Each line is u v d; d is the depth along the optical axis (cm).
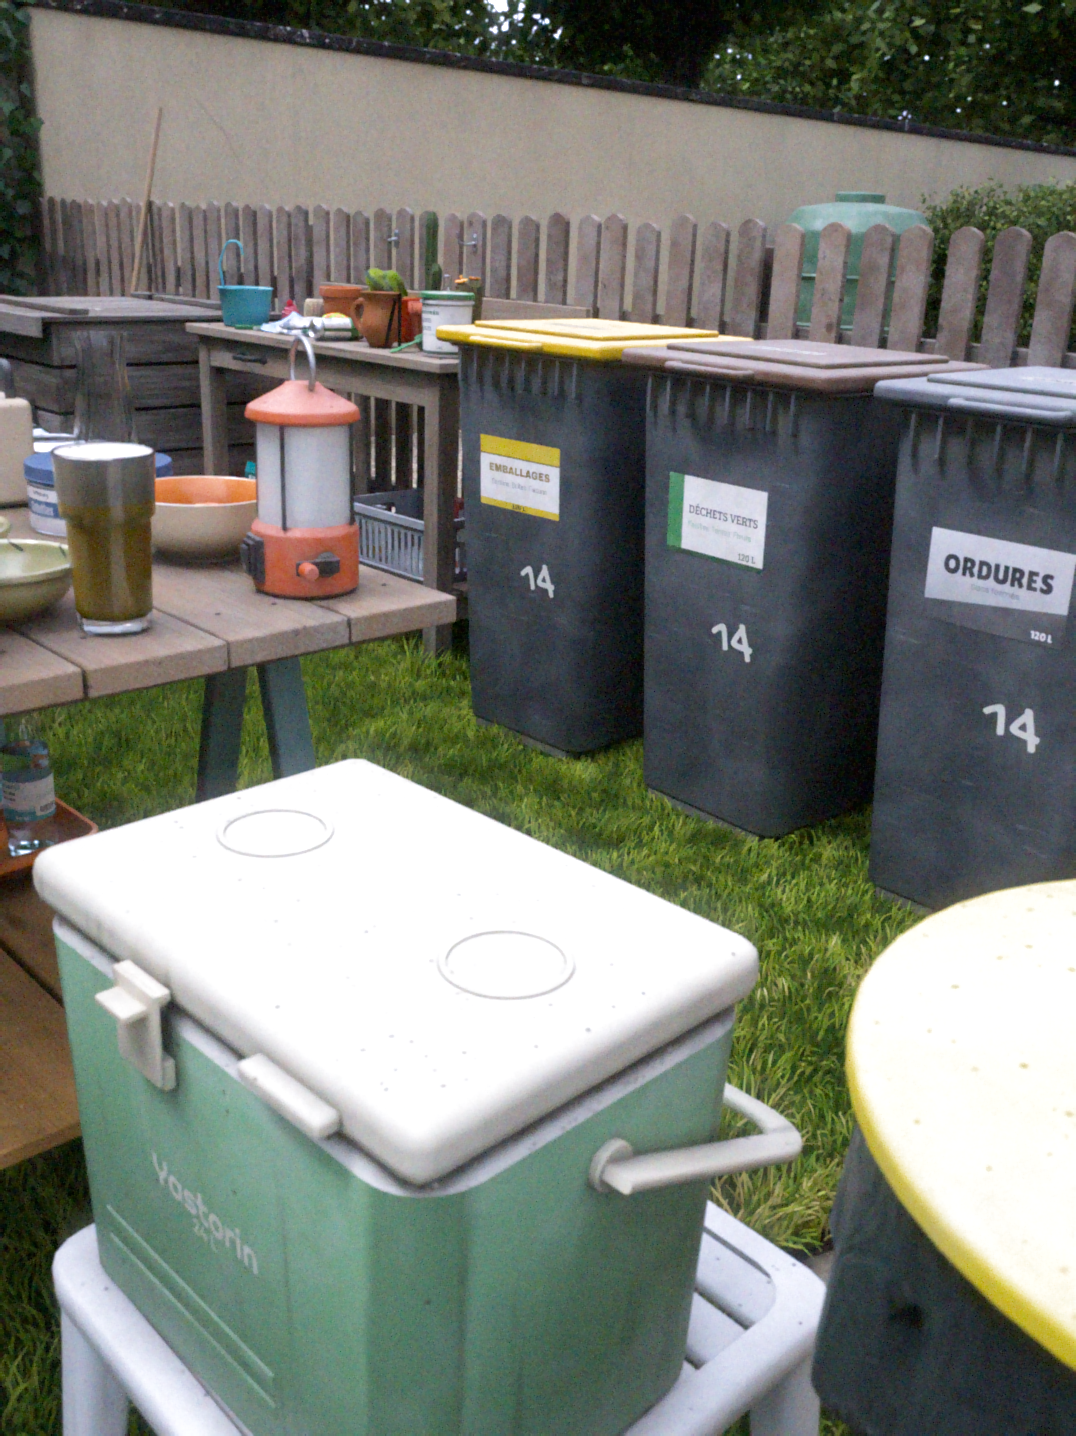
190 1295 89.0
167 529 135.8
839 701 257.8
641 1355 87.9
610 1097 76.0
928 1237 47.0
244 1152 78.1
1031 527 203.1
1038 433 198.6
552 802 274.8
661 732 273.2
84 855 91.0
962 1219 44.0
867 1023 54.8
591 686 291.6
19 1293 146.4
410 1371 72.5
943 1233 44.2
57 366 395.0
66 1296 100.7
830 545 239.2
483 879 90.1
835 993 209.1
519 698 303.7
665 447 253.6
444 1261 69.8
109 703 315.9
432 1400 73.4
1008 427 201.6
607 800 272.3
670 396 248.0
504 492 289.6
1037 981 56.4
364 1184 69.0
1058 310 265.5
